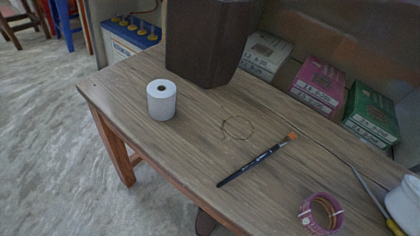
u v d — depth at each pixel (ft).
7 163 2.249
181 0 1.072
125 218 2.122
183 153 1.027
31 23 4.022
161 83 1.100
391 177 1.091
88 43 4.016
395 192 0.857
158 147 1.028
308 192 0.958
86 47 4.473
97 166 2.507
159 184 2.498
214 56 1.213
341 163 1.120
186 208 2.335
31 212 1.927
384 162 1.175
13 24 4.952
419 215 0.723
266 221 0.832
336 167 1.094
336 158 1.144
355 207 0.918
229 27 1.098
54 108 3.043
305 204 0.850
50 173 2.290
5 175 2.142
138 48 2.825
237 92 1.441
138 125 1.105
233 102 1.359
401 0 0.835
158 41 2.815
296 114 1.376
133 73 1.421
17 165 2.259
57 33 4.450
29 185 2.123
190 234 2.122
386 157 1.212
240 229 0.828
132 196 2.324
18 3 5.179
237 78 1.564
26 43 4.317
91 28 3.186
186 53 1.297
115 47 3.233
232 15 1.044
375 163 1.157
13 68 3.587
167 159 0.988
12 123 2.683
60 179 2.269
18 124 2.692
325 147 1.199
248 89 1.487
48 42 4.461
